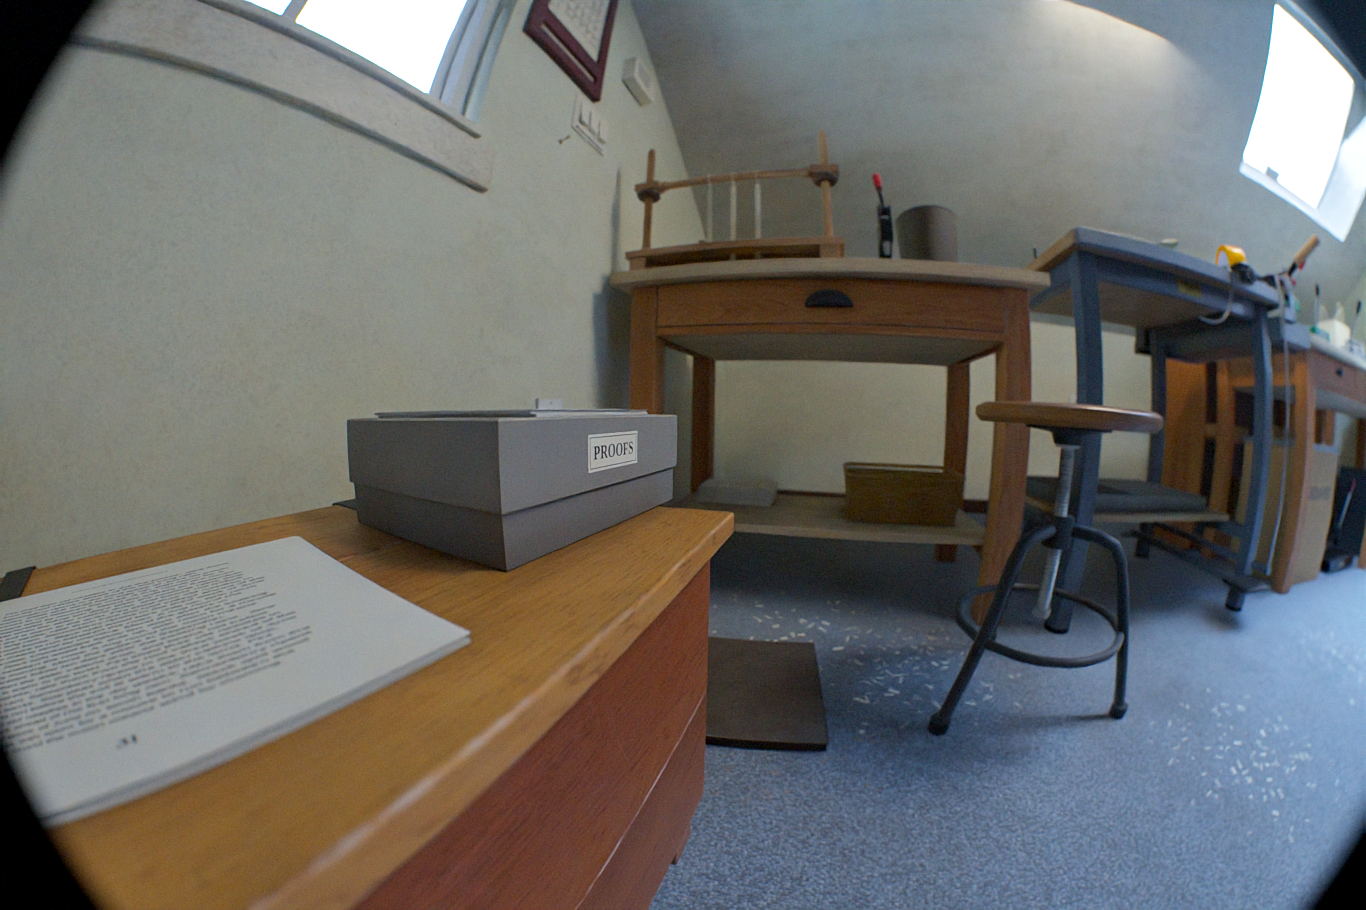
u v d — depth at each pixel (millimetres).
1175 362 1146
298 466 369
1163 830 177
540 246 788
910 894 256
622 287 1008
